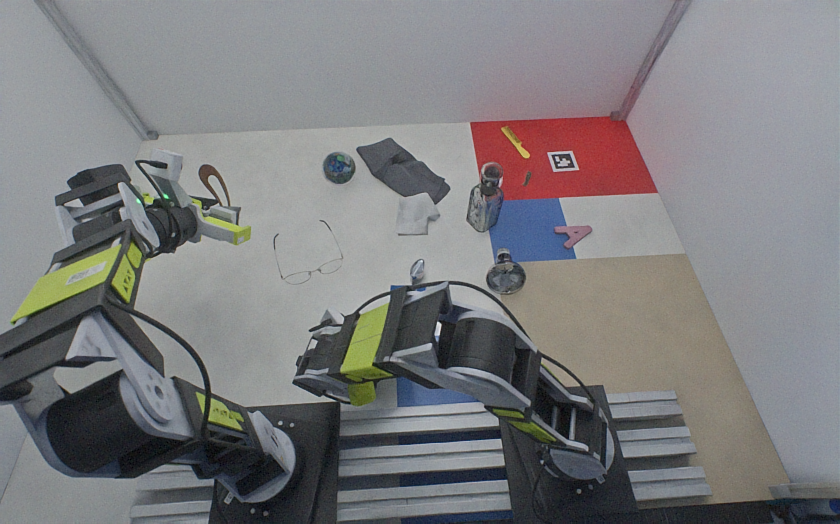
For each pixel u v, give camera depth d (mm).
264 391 740
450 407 688
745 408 725
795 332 645
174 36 852
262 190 976
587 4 847
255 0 802
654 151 979
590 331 798
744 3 707
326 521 601
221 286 847
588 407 511
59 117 805
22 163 722
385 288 845
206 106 1003
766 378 702
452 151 1041
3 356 268
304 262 876
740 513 648
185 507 615
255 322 807
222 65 914
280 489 550
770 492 660
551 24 879
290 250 892
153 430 290
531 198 964
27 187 729
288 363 766
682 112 876
